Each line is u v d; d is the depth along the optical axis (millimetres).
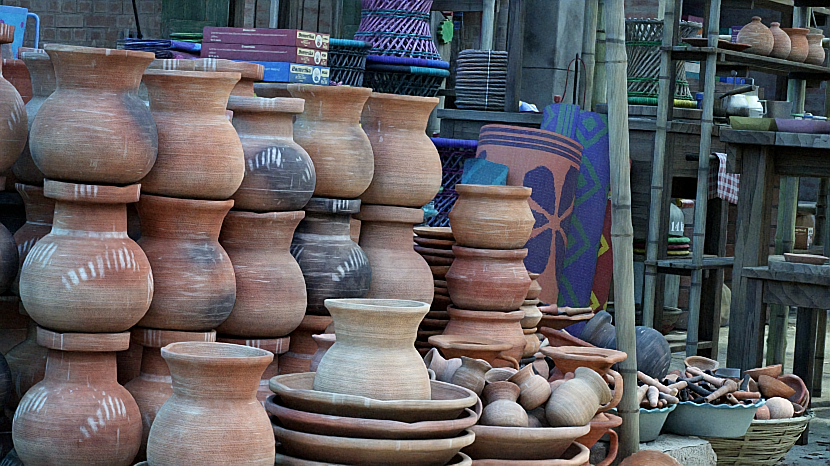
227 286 3061
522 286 3606
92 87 2867
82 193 2863
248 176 3174
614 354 3427
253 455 2709
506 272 3587
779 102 5230
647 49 5902
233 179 3051
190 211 3026
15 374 3113
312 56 4260
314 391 2829
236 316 3191
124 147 2854
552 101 9989
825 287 4529
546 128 5468
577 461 3152
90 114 2843
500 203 3581
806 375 4893
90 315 2854
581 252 5382
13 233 3298
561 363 3399
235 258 3211
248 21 11309
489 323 3591
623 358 3394
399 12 6204
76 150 2836
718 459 4251
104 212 2890
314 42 4262
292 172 3196
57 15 11838
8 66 3256
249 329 3204
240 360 2697
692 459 3781
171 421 2708
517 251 3600
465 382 3138
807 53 5718
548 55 9998
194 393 2713
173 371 2732
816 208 9543
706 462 3830
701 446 3807
